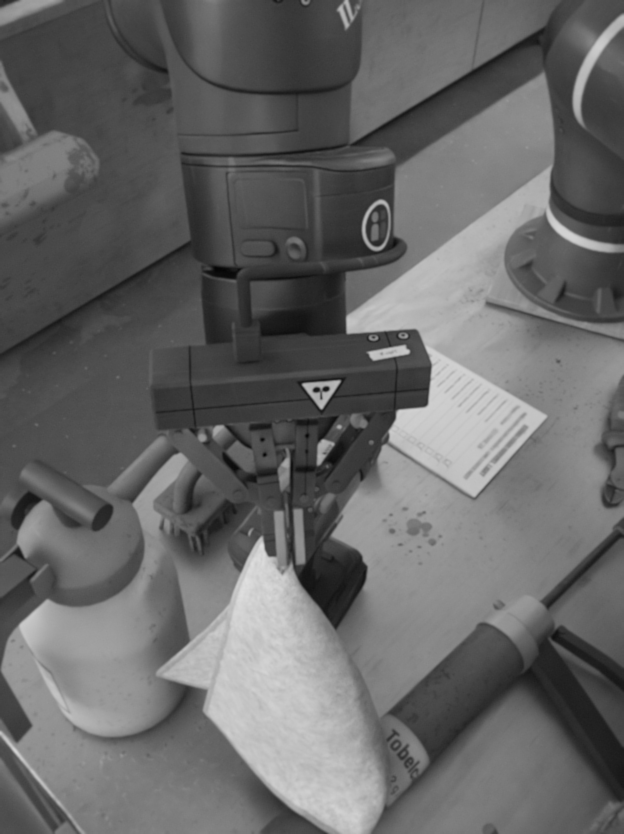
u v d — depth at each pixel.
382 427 0.485
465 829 0.724
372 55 2.531
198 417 0.392
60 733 0.766
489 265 1.175
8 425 2.085
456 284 1.150
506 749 0.766
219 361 0.392
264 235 0.411
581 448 0.980
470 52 2.910
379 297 1.131
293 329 0.433
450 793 0.741
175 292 2.393
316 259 0.401
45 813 1.537
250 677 0.621
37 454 2.033
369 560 0.882
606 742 0.748
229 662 0.634
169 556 0.704
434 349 1.073
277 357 0.395
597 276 1.079
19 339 2.116
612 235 1.036
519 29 3.063
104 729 0.744
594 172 0.994
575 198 1.028
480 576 0.873
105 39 1.838
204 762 0.753
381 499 0.930
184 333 2.294
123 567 0.614
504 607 0.809
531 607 0.797
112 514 0.590
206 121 0.399
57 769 0.747
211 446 0.485
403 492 0.936
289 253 0.407
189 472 0.836
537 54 3.254
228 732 0.704
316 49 0.385
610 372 1.055
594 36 0.821
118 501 0.637
